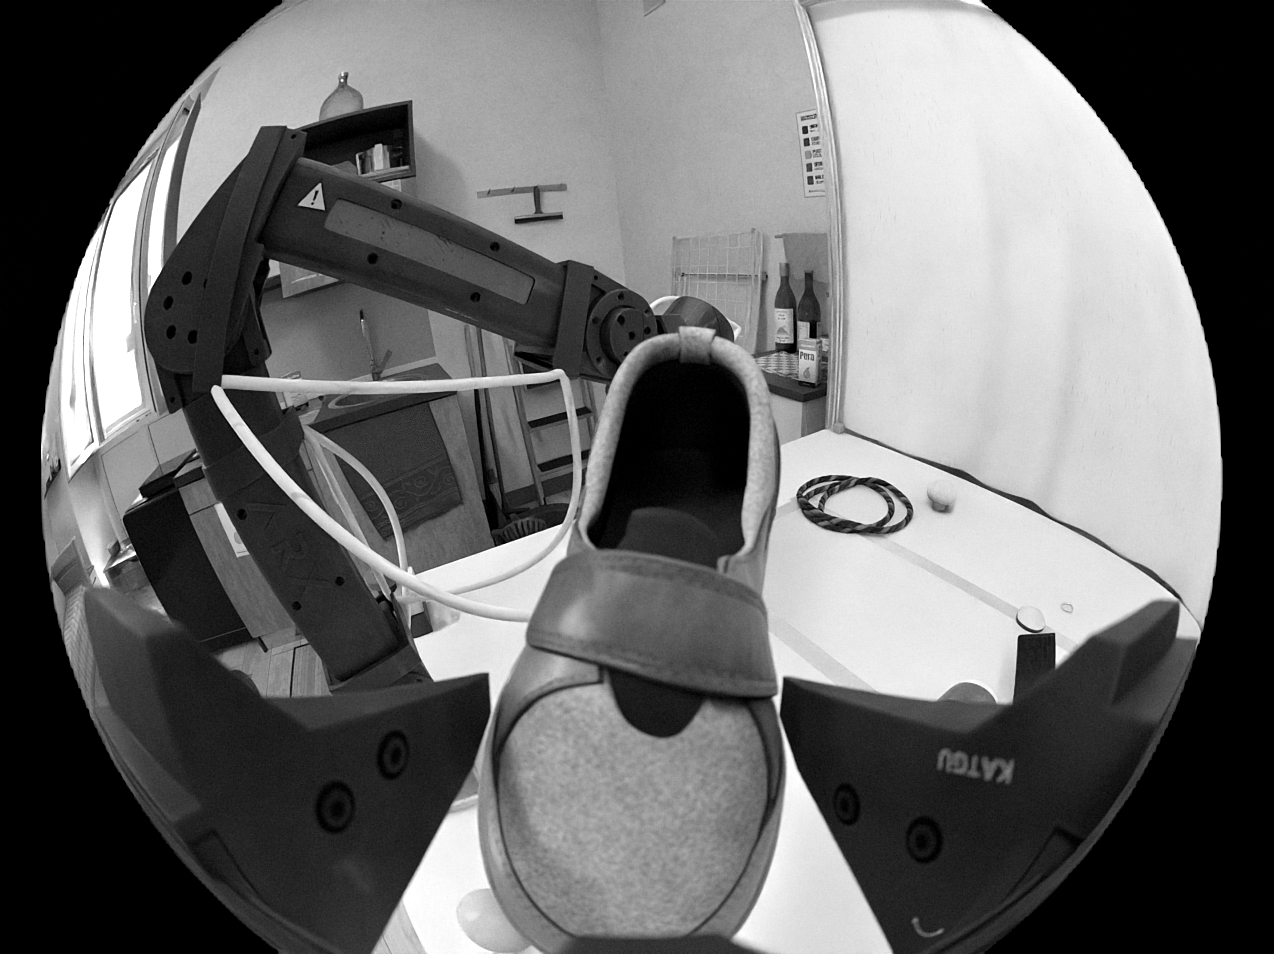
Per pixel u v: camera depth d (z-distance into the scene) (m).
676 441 0.145
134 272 1.236
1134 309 0.298
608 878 0.056
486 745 0.088
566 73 1.756
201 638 1.371
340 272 0.187
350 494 1.526
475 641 0.472
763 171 1.339
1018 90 0.283
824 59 0.576
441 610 0.521
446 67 1.473
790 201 1.301
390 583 0.457
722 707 0.069
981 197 0.486
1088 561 0.422
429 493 1.674
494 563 0.603
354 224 0.174
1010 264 0.486
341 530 0.155
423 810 0.059
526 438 2.289
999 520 0.554
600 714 0.069
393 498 1.612
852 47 0.507
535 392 2.369
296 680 1.387
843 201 0.719
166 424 1.680
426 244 0.201
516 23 1.492
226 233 0.118
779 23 0.935
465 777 0.074
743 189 1.452
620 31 1.575
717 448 0.142
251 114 1.040
